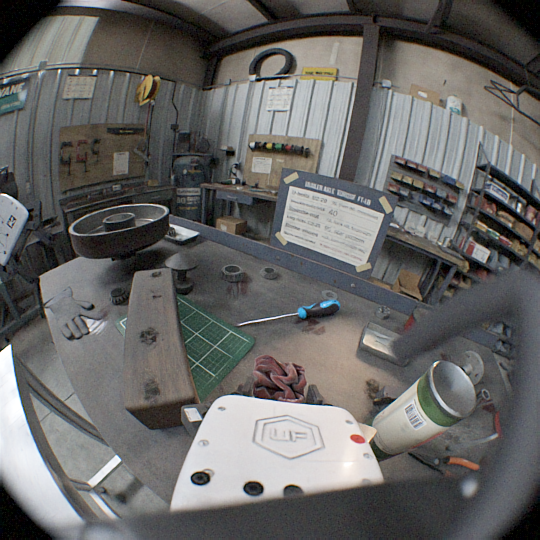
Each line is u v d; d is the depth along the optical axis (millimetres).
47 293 308
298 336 410
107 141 1356
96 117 1087
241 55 1765
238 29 1379
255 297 504
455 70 796
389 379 328
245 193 1914
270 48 1589
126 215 493
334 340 413
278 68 1735
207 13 892
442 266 1816
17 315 623
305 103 1771
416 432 117
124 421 178
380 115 1503
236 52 1753
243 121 2157
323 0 692
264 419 98
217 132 2373
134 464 130
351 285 579
